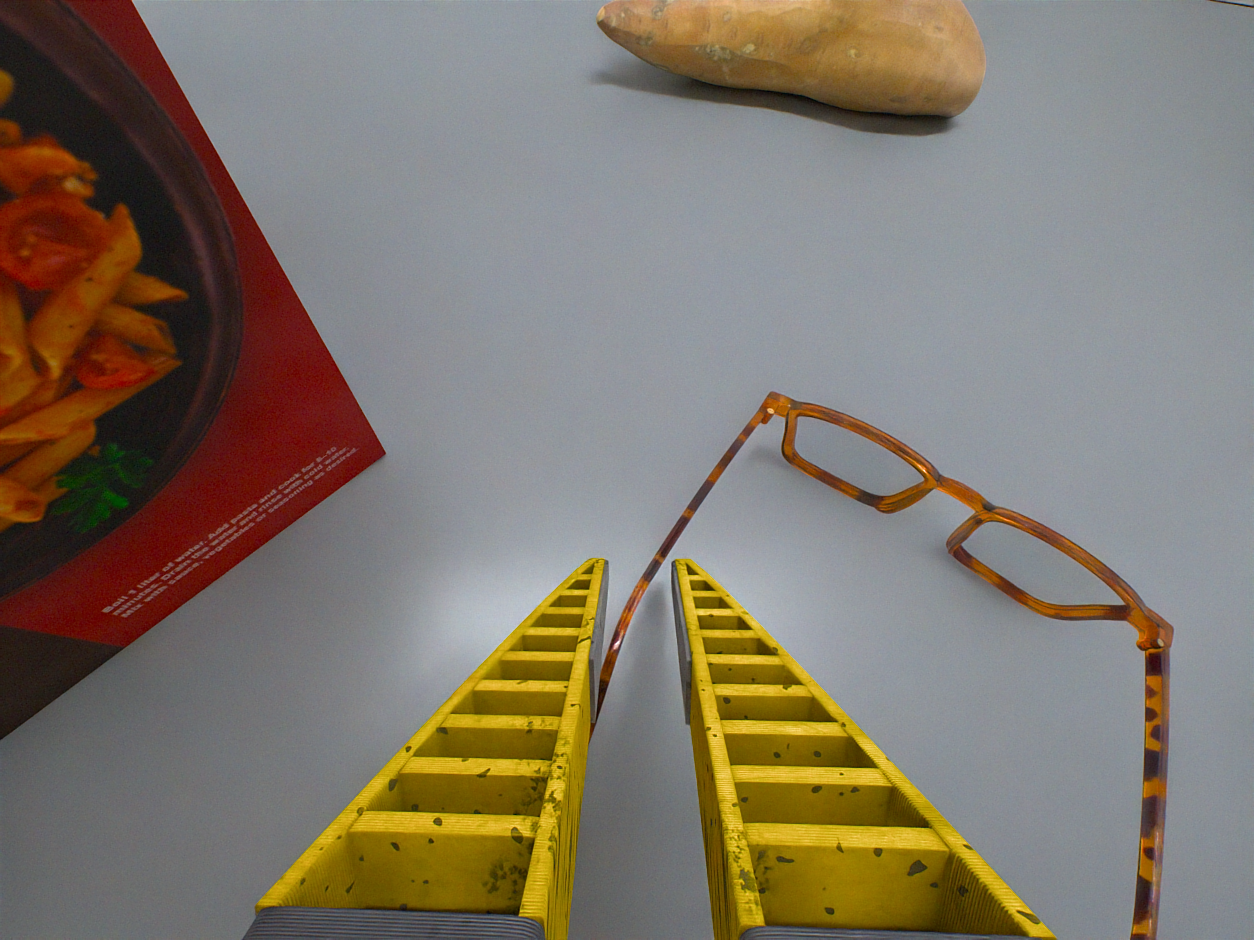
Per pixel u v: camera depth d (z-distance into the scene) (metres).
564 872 0.073
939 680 0.173
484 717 0.089
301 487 0.159
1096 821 0.162
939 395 0.219
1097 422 0.224
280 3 0.268
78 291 0.083
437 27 0.275
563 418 0.194
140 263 0.087
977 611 0.184
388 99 0.250
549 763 0.079
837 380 0.216
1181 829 0.164
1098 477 0.213
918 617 0.180
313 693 0.150
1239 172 0.311
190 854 0.133
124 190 0.079
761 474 0.195
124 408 0.102
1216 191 0.301
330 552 0.166
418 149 0.239
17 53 0.063
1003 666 0.177
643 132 0.262
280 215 0.215
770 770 0.077
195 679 0.148
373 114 0.245
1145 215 0.284
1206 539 0.207
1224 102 0.341
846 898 0.067
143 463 0.113
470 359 0.199
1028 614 0.186
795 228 0.248
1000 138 0.296
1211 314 0.259
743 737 0.085
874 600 0.181
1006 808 0.160
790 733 0.085
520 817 0.070
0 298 0.077
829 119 0.284
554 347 0.206
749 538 0.184
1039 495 0.206
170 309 0.096
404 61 0.262
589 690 0.109
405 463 0.180
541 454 0.188
